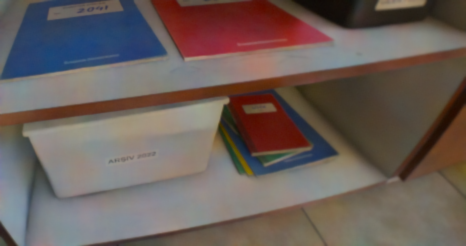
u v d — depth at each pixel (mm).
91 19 491
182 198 566
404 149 505
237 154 638
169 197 570
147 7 537
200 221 521
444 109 423
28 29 474
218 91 316
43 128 450
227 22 442
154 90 312
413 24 408
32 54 395
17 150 546
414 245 484
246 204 541
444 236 482
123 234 511
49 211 561
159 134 507
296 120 706
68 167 520
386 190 600
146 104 313
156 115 472
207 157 581
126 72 347
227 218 520
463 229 482
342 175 570
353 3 379
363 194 601
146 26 448
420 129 469
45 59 380
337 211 577
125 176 569
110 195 584
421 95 463
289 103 785
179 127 505
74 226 531
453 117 419
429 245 476
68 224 535
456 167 613
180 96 313
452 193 558
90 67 353
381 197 588
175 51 384
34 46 417
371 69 333
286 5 503
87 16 505
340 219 561
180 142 532
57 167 515
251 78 318
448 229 492
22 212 520
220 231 573
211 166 627
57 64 366
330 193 538
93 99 306
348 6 388
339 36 389
